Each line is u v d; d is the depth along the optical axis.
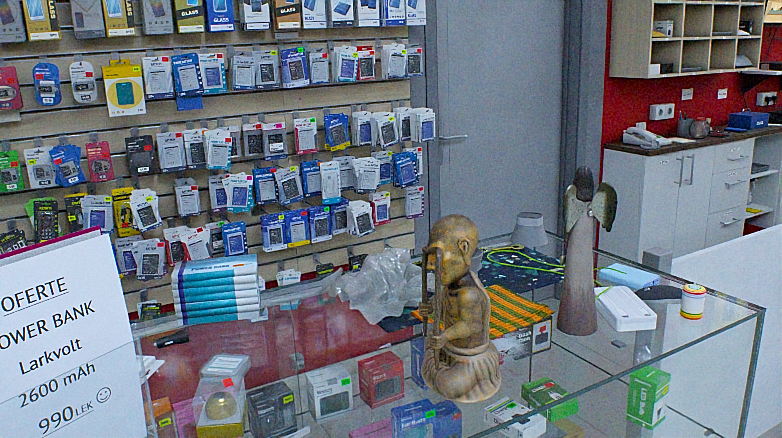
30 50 1.881
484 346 0.912
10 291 0.643
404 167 2.433
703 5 3.140
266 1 2.118
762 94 3.870
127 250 2.080
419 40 2.574
